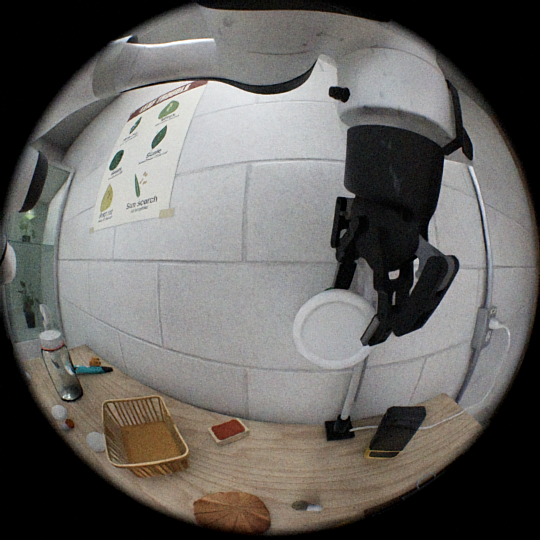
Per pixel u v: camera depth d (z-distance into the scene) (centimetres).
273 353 29.6
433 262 6.3
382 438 13.5
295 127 30.4
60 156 60.3
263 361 29.8
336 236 18.2
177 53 6.5
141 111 39.5
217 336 31.2
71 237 43.5
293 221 29.9
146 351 34.0
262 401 29.5
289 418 28.5
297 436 23.6
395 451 11.1
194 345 31.9
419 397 23.8
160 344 33.2
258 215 30.8
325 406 27.6
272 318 29.9
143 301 34.2
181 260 32.8
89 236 39.7
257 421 28.6
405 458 9.3
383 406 25.4
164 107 36.9
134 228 35.3
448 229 24.8
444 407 16.4
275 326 29.7
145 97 41.0
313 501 6.7
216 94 34.1
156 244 33.9
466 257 23.6
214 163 32.6
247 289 30.6
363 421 24.6
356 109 6.6
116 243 36.4
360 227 12.5
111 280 36.5
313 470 14.0
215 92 34.3
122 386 28.6
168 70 7.9
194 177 33.1
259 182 31.0
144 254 34.4
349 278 19.0
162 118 36.4
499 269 19.8
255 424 27.6
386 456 11.6
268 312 30.0
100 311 37.5
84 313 39.8
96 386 22.7
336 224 17.8
